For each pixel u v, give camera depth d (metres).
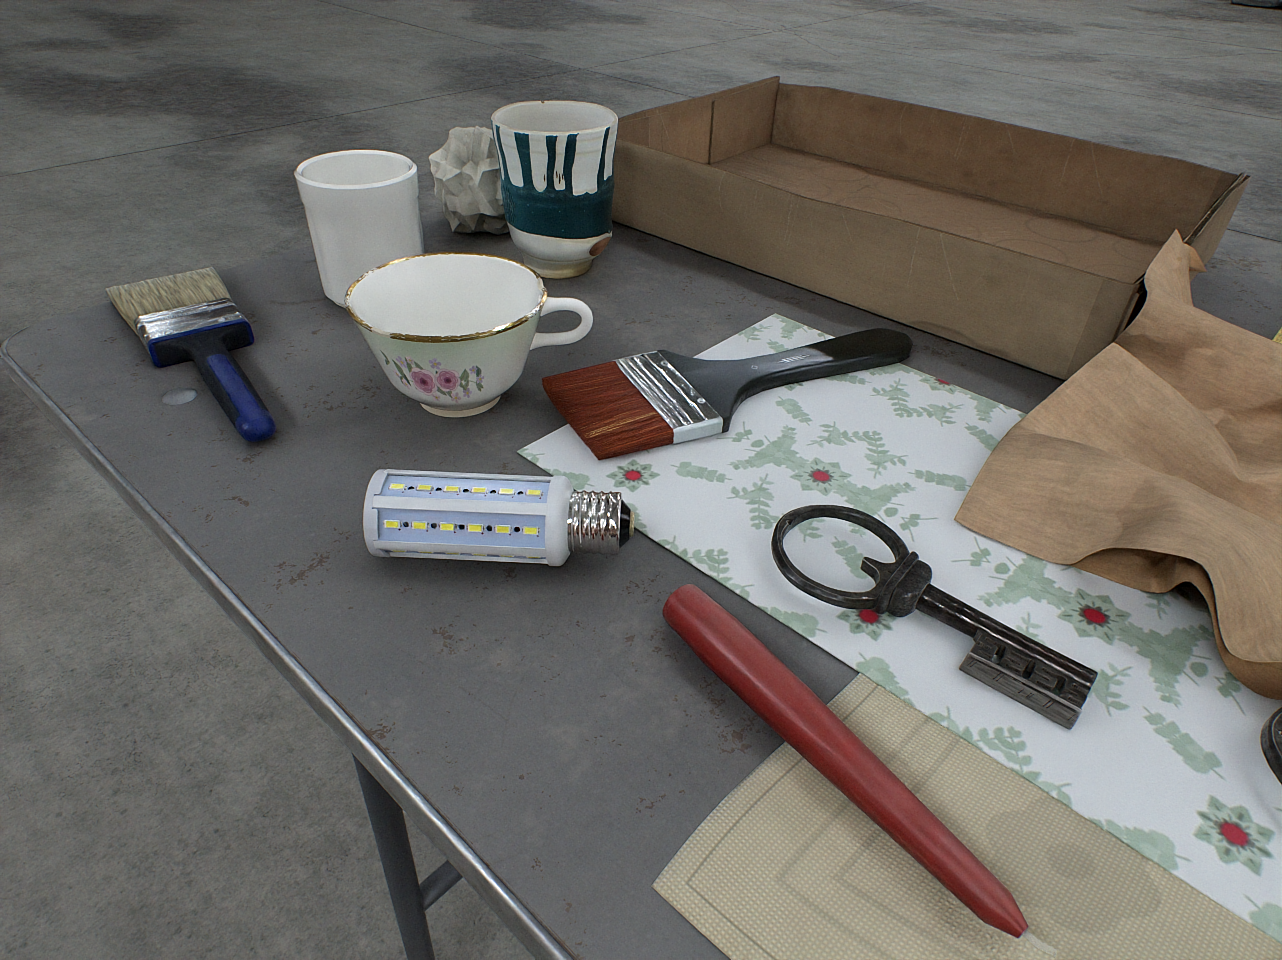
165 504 0.369
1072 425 0.417
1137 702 0.298
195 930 0.931
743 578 0.341
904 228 0.498
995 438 0.428
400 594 0.330
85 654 1.230
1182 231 0.635
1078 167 0.661
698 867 0.246
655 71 4.408
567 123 0.564
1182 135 3.676
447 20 5.372
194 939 0.923
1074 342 0.463
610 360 0.483
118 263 2.303
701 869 0.245
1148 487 0.347
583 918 0.234
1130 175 0.641
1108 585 0.345
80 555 1.393
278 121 3.444
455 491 0.329
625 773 0.270
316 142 3.237
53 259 2.309
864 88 4.236
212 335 0.463
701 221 0.596
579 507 0.329
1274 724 0.277
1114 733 0.287
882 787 0.251
